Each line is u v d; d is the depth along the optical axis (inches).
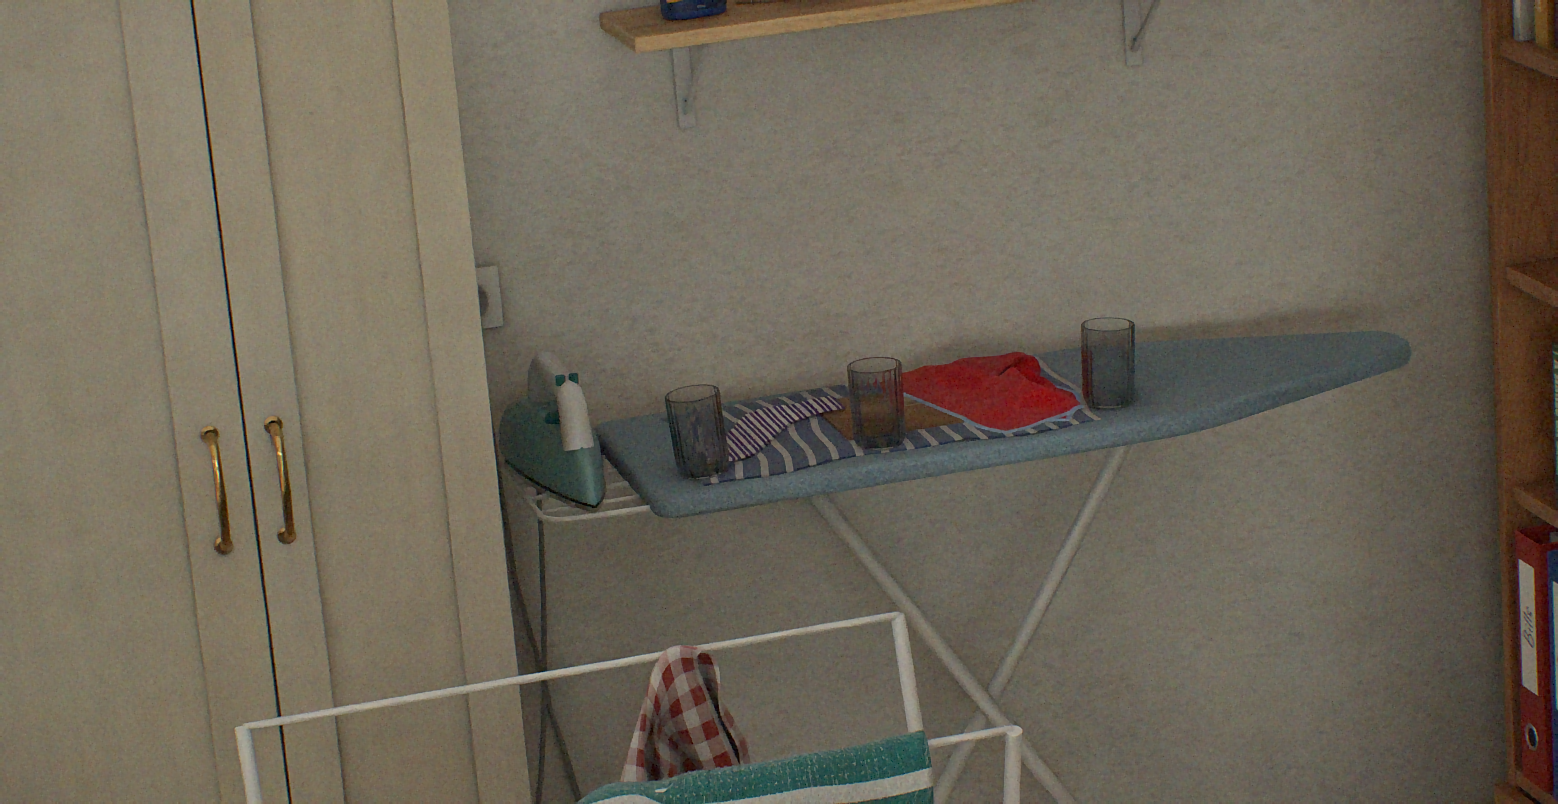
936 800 204.56
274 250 173.92
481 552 179.93
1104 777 217.25
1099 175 208.48
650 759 138.97
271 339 174.87
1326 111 211.08
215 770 179.39
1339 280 213.72
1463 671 221.68
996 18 204.80
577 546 205.71
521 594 204.14
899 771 127.76
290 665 178.80
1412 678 220.92
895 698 212.71
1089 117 207.53
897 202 205.81
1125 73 207.46
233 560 176.88
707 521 207.31
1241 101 209.62
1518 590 190.06
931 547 211.11
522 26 198.16
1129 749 217.25
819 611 210.27
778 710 211.04
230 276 173.68
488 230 200.27
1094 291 210.02
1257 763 219.60
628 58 200.04
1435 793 223.12
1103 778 217.25
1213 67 208.72
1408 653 220.46
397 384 177.25
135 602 176.47
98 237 172.01
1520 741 193.53
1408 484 217.87
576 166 200.69
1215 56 208.59
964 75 205.09
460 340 177.21
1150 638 215.93
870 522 209.81
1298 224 212.25
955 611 212.40
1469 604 220.74
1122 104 207.85
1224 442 214.24
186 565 176.68
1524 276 185.04
